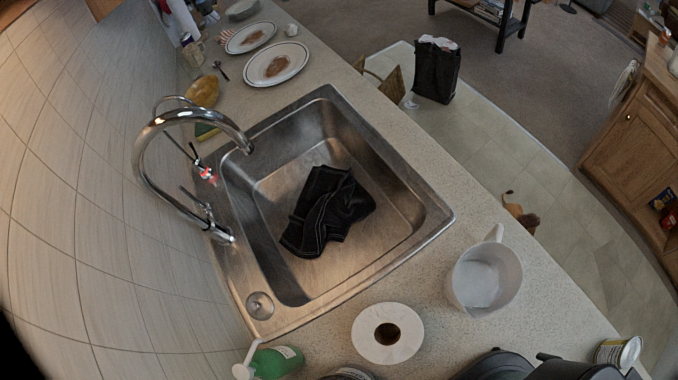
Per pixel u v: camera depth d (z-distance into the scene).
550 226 1.227
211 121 0.343
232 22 1.232
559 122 1.645
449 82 1.722
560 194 1.328
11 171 0.073
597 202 1.222
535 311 0.357
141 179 0.310
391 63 2.227
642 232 0.947
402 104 1.933
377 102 0.740
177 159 0.648
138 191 0.373
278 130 0.761
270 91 0.830
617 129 0.970
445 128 1.758
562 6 2.662
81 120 0.263
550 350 0.290
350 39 2.528
